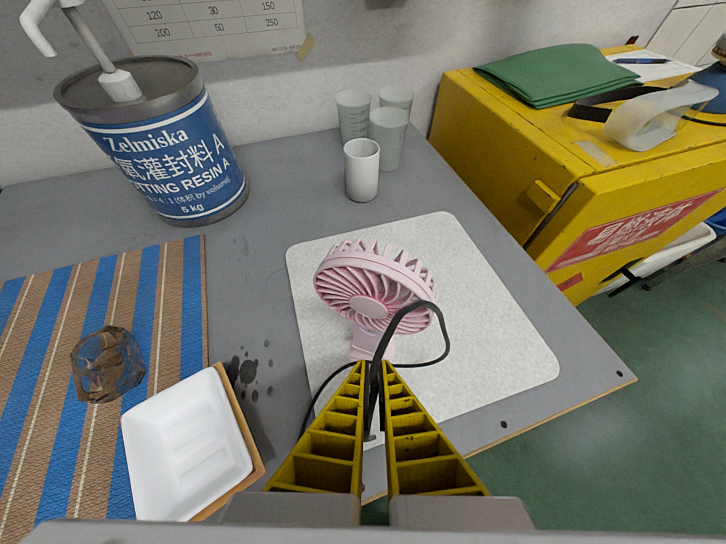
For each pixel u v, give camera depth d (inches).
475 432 11.16
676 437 37.97
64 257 16.39
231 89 20.46
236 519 2.11
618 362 12.80
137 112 12.00
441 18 21.27
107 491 9.93
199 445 9.98
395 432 3.55
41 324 13.70
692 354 44.68
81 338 13.27
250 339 13.44
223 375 11.03
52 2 9.04
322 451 3.29
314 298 14.63
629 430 38.46
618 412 39.77
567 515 33.28
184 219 17.20
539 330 13.71
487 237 17.33
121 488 9.98
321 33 19.57
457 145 24.64
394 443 3.13
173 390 10.19
